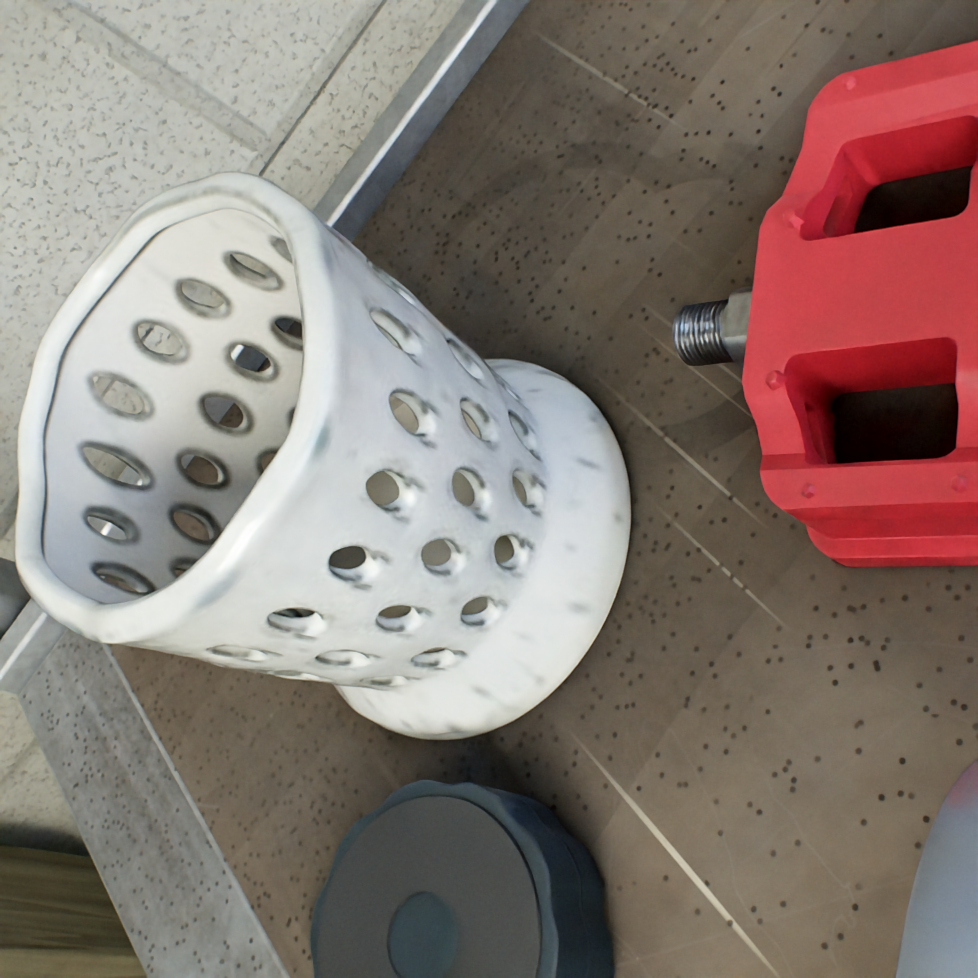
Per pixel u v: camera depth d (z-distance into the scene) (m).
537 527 0.321
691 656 0.317
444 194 0.417
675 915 0.300
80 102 0.479
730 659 0.311
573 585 0.325
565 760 0.329
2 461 0.544
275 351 0.352
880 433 0.306
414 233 0.420
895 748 0.282
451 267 0.406
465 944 0.302
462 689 0.332
